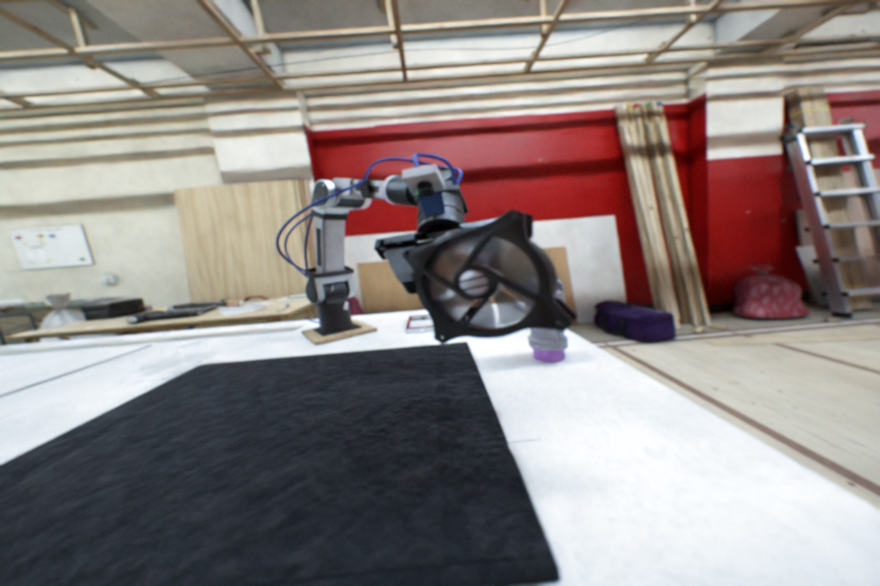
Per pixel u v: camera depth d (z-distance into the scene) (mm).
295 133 2330
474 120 2525
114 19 1569
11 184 2487
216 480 250
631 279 2764
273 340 692
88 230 2558
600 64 2264
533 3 1995
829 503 189
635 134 2497
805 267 2652
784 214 2720
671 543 173
